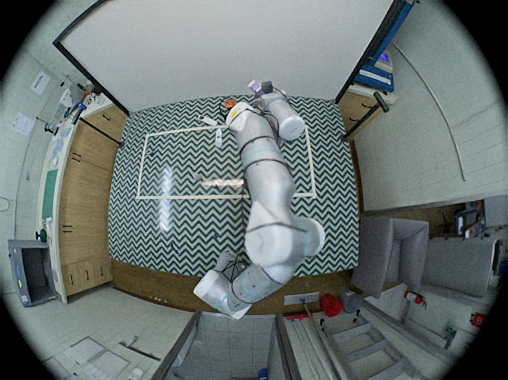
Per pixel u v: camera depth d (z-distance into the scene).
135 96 0.924
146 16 0.361
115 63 0.569
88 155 1.279
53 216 0.791
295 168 0.968
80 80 0.999
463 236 0.797
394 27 0.380
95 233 1.376
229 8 0.420
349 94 1.026
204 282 0.472
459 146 0.383
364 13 0.319
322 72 0.803
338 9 0.352
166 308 1.371
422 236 0.885
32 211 0.689
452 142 0.436
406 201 0.927
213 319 1.442
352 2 0.287
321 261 0.859
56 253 0.730
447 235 1.110
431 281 1.001
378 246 0.979
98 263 1.329
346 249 0.866
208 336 1.390
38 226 0.754
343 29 0.458
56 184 0.852
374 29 0.383
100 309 0.901
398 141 0.984
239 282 0.404
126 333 0.753
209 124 1.040
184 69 0.785
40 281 0.557
